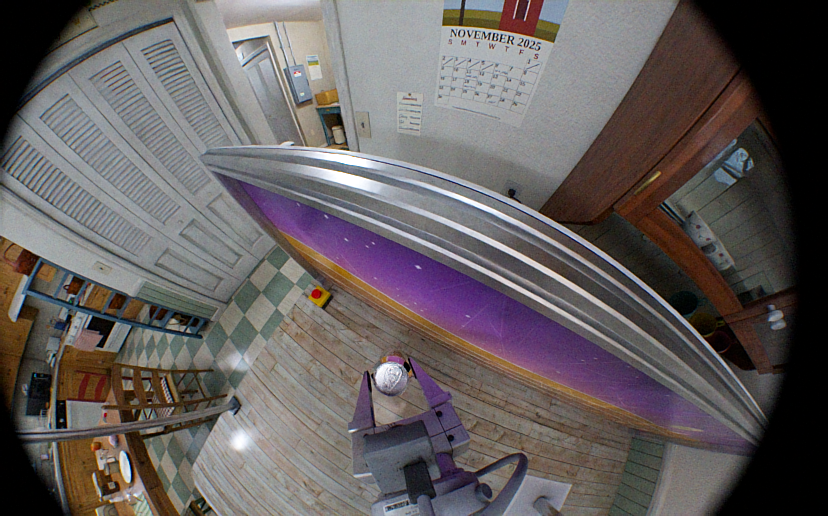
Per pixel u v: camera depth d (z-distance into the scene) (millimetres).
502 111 309
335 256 296
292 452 376
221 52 353
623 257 328
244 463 325
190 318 1084
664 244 108
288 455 368
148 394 519
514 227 60
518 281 65
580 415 353
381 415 454
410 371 222
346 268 326
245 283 1507
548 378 236
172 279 815
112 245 364
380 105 463
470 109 350
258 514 217
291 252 501
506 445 363
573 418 356
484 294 135
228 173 151
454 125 417
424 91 365
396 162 81
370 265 233
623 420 204
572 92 175
